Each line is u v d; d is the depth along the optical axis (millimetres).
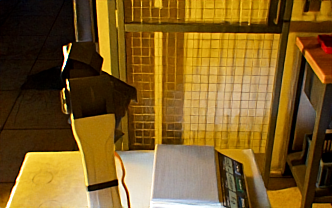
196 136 3021
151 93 2864
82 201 1433
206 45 2732
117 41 2561
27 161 1601
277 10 2412
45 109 3786
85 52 760
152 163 1596
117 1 2404
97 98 701
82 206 1415
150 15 2636
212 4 2620
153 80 2824
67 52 784
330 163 2662
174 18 2649
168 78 2821
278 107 2677
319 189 2738
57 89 4083
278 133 3034
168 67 2788
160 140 3025
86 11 1424
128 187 1489
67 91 705
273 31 2465
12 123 3606
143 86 2840
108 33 2675
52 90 4058
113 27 2523
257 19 2672
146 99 2882
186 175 1384
